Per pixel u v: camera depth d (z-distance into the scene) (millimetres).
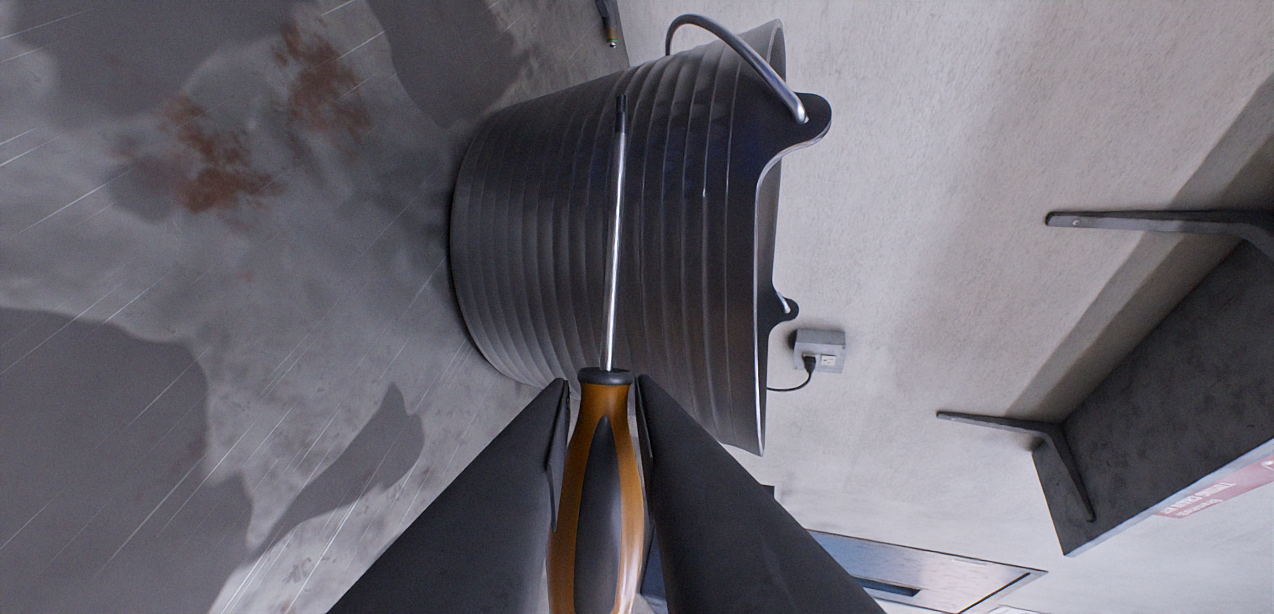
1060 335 870
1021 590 1950
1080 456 983
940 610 2459
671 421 125
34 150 146
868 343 1008
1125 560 1517
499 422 399
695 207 235
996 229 737
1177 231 650
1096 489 929
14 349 145
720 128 235
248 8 201
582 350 296
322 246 239
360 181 258
